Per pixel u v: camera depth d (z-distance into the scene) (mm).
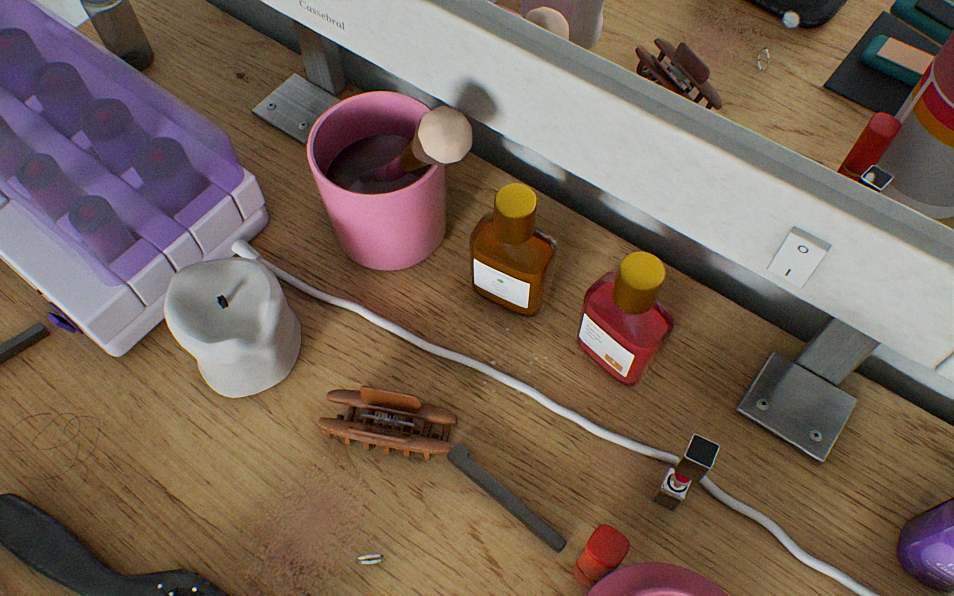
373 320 548
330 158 548
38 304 567
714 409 515
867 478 491
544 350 539
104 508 494
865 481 490
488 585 466
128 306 511
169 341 550
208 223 528
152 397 530
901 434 504
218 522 488
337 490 495
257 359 492
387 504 491
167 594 449
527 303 530
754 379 525
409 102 527
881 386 521
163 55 686
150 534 486
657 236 590
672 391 522
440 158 448
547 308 555
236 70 674
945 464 494
